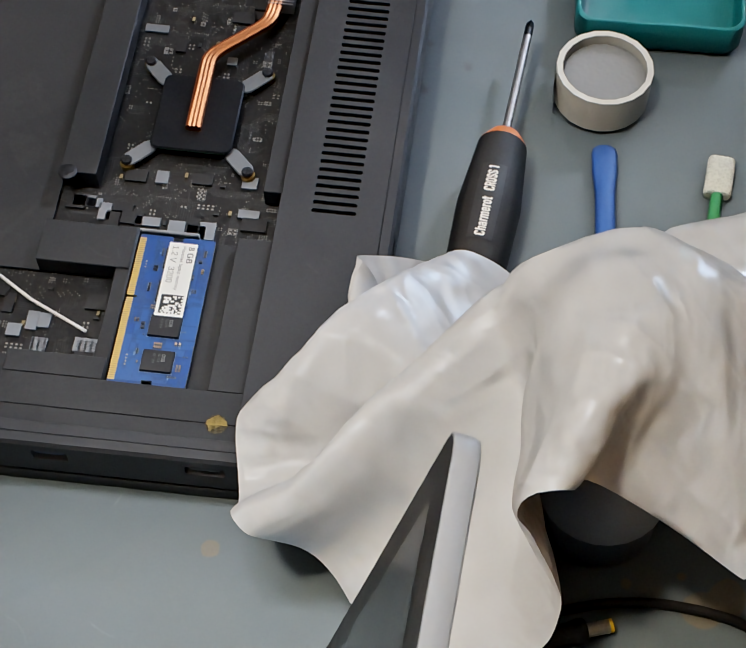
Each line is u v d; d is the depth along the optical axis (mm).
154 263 537
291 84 571
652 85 609
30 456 507
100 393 510
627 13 622
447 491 268
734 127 600
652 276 399
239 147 568
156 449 499
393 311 490
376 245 537
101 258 534
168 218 553
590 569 515
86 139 557
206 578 510
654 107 604
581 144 595
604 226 569
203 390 512
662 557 518
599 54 597
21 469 518
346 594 490
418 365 450
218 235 551
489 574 463
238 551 515
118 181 560
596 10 622
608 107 582
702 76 611
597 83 591
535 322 426
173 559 513
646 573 515
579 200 583
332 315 488
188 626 502
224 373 515
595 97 587
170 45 589
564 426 381
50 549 513
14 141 565
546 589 439
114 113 566
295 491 456
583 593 511
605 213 572
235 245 549
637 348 385
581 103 584
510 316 441
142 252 539
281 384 487
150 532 517
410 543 295
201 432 505
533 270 431
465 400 454
